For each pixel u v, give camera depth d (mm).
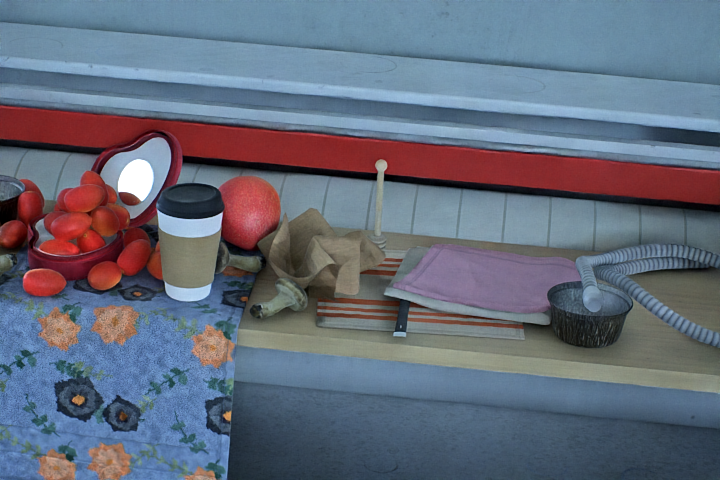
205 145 2027
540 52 2276
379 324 1793
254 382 2398
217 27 2306
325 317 1801
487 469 2216
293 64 2173
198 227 1764
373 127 2065
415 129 2062
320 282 1814
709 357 1772
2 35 2212
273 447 2235
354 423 2304
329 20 2288
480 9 2263
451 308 1820
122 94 2103
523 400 2369
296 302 1798
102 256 1847
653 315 1855
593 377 1750
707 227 2025
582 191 2003
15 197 1939
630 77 2208
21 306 1779
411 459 2228
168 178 1884
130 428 1808
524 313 1810
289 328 1776
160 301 1804
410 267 1918
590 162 1989
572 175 1997
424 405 2360
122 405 1800
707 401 2343
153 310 1783
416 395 2381
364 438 2270
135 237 1886
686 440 2314
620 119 2087
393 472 2196
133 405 1799
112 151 1940
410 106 2233
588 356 1758
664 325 1835
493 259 1938
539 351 1762
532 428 2320
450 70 2189
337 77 2136
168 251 1781
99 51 2175
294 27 2296
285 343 1769
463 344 1766
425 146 2002
